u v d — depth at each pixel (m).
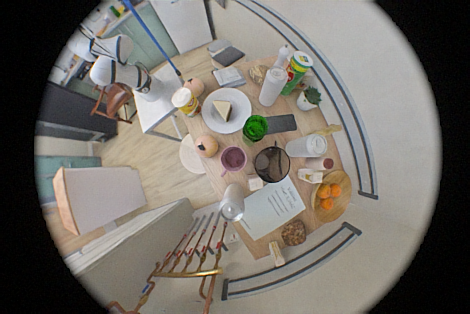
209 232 0.764
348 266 0.150
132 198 0.907
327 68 0.257
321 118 0.391
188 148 0.674
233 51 0.674
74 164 0.604
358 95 0.210
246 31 0.536
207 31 0.958
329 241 0.278
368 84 0.160
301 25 0.227
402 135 0.110
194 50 1.186
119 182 0.797
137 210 1.097
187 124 0.390
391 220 0.147
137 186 1.038
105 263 0.146
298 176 0.369
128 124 1.144
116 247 0.242
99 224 0.424
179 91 0.294
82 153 0.910
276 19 0.282
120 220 1.085
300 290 0.168
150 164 1.122
